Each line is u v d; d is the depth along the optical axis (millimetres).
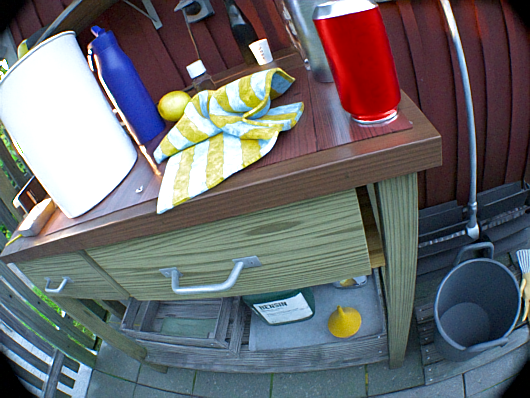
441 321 759
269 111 359
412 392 648
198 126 361
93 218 360
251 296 793
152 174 378
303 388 824
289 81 378
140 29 727
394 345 578
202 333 960
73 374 1127
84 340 1179
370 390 724
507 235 708
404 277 381
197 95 394
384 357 674
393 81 232
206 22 718
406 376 705
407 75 760
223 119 348
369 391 722
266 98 299
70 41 308
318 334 825
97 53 403
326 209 295
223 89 351
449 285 698
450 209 841
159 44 750
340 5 191
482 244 610
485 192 873
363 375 780
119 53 428
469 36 617
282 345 839
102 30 389
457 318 733
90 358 1160
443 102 793
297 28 353
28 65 246
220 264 373
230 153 318
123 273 429
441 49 677
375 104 241
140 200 332
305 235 322
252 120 321
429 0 579
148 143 507
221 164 304
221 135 367
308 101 359
